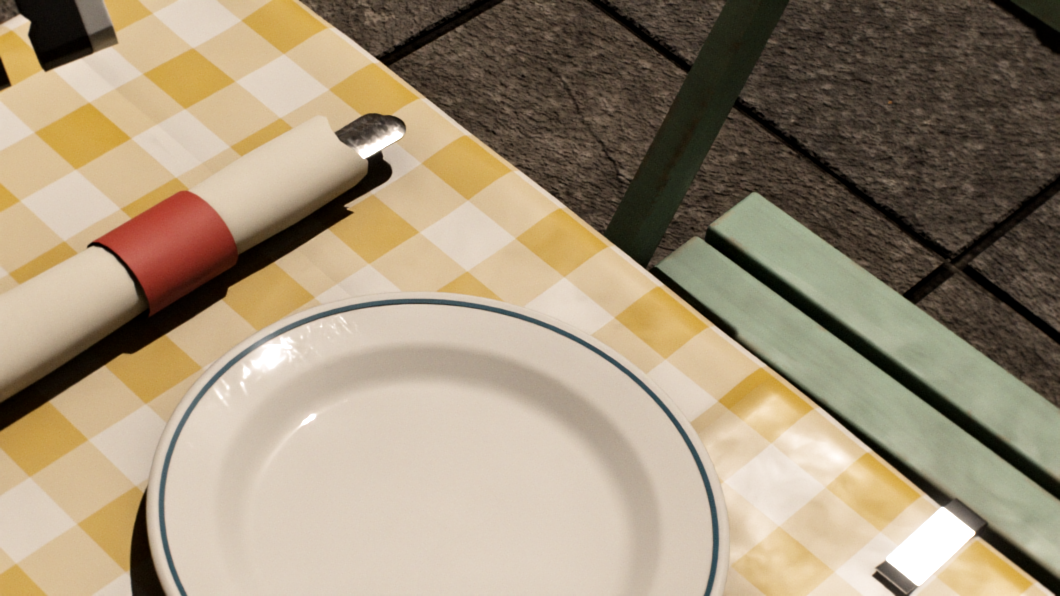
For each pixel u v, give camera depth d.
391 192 0.886
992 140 2.078
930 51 2.149
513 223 0.881
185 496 0.757
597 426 0.805
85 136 0.886
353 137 0.880
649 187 1.246
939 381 1.257
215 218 0.830
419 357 0.816
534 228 0.880
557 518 0.783
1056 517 1.203
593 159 1.995
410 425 0.802
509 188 0.892
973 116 2.096
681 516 0.778
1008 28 2.187
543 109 2.029
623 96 2.053
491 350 0.818
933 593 0.790
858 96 2.094
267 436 0.788
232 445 0.776
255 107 0.908
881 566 0.793
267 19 0.941
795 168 2.019
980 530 0.818
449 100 2.021
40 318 0.789
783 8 1.228
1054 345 1.923
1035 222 2.013
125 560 0.758
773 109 2.067
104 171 0.875
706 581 0.759
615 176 1.984
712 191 1.987
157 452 0.765
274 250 0.858
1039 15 1.134
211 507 0.757
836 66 2.117
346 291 0.849
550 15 2.114
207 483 0.763
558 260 0.871
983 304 1.938
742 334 1.262
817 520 0.805
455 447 0.798
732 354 0.850
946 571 0.796
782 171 2.015
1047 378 1.890
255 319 0.834
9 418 0.790
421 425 0.802
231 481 0.770
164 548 0.739
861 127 2.066
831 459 0.822
